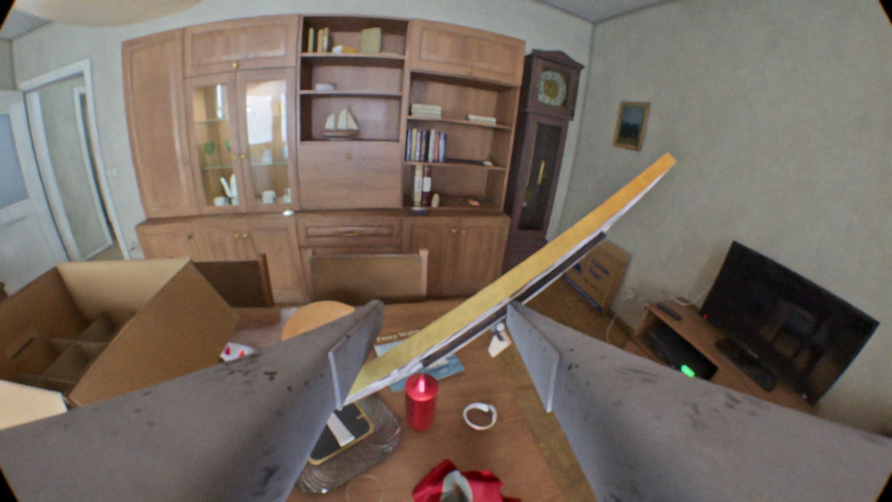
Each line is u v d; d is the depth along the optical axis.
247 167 1.484
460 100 1.979
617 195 0.094
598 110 2.073
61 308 0.292
